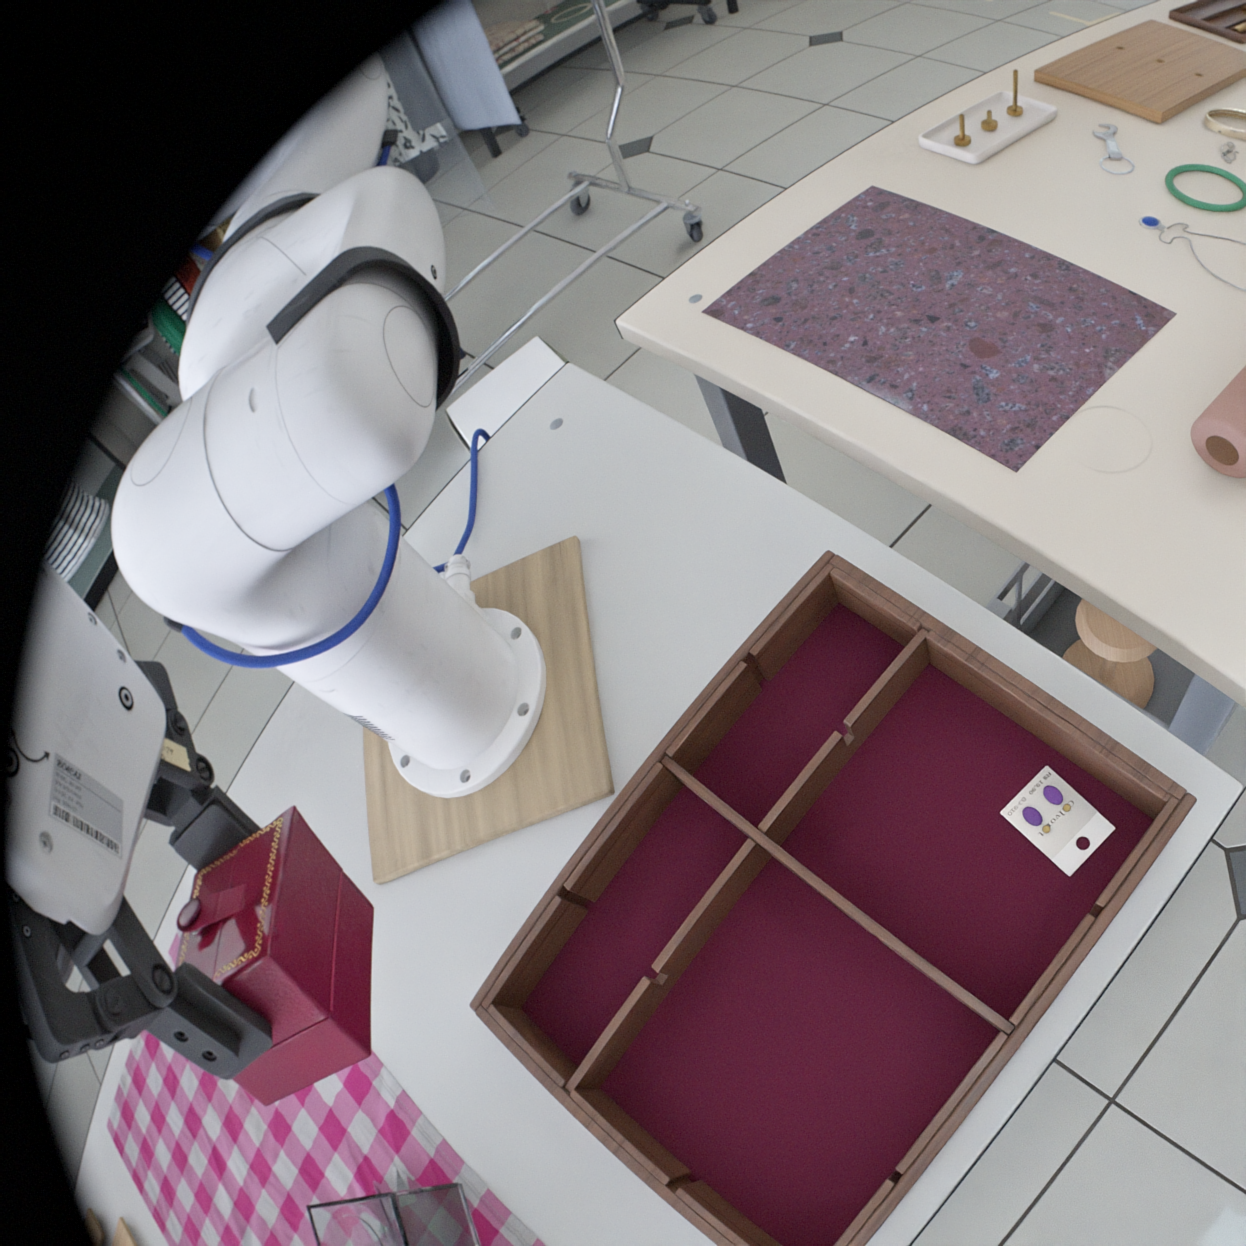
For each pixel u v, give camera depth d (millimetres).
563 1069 435
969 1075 427
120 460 1329
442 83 909
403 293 249
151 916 1311
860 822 494
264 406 210
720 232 1724
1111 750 467
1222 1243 1228
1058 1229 1234
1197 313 598
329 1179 437
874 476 1531
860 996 471
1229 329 594
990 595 1472
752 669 496
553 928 453
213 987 170
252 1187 430
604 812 457
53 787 116
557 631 518
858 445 564
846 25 2047
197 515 218
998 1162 1258
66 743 124
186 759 193
